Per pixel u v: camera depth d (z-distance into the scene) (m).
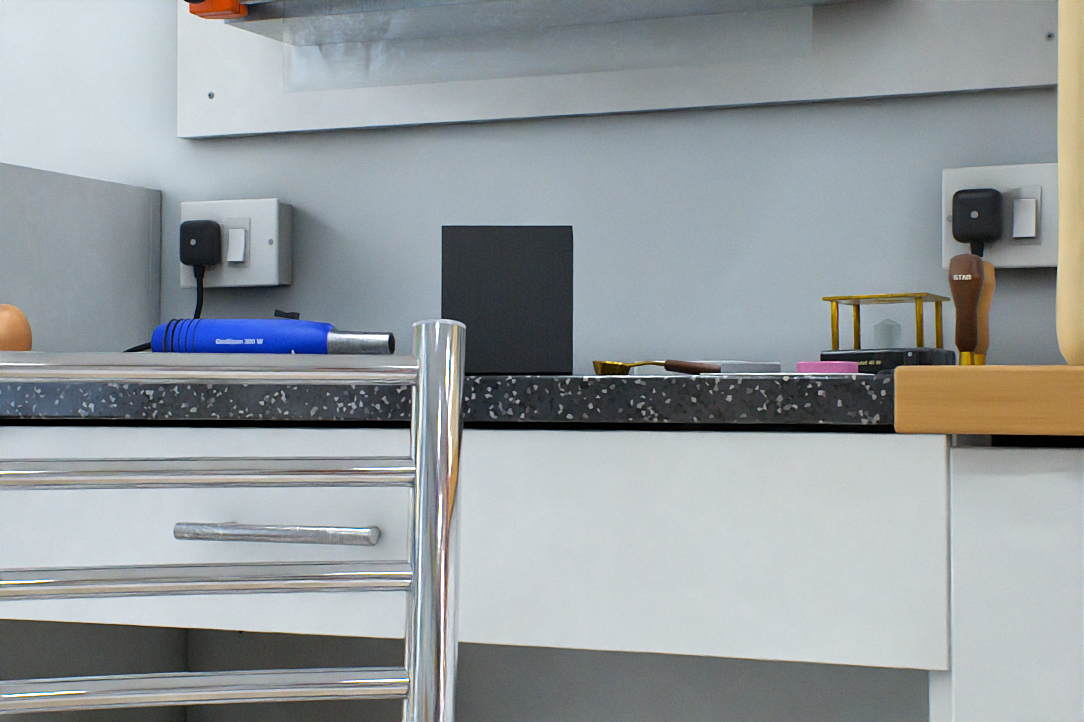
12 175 1.871
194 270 2.007
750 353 1.829
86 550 1.463
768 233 1.826
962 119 1.759
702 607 1.274
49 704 0.996
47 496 1.478
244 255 2.001
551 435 1.319
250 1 1.827
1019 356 1.733
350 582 1.046
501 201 1.934
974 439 0.989
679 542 1.281
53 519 1.475
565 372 1.433
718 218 1.845
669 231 1.864
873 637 1.230
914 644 1.220
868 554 1.232
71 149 2.136
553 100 1.893
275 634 1.979
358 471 1.058
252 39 2.027
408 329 1.970
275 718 1.976
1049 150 1.728
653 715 1.820
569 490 1.313
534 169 1.921
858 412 1.227
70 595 1.012
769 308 1.823
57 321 1.929
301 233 2.021
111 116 2.117
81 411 1.456
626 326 1.878
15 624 1.778
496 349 1.435
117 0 2.118
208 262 1.999
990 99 1.750
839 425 1.758
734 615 1.265
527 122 1.925
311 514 1.389
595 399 1.296
